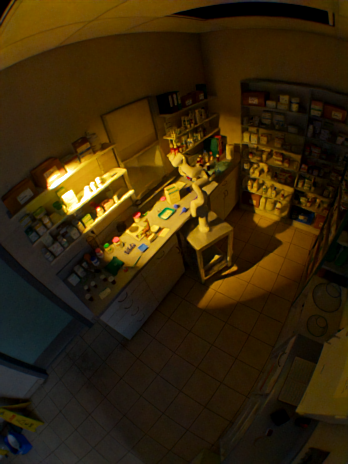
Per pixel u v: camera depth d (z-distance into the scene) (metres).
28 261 1.448
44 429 1.382
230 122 2.693
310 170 2.202
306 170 2.246
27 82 0.911
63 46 0.949
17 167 1.141
